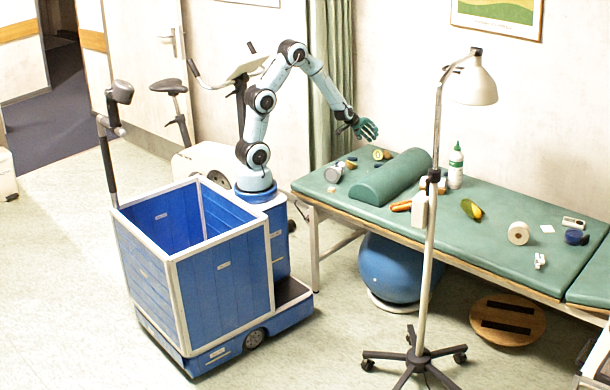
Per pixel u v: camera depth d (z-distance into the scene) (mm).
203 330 2451
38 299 3103
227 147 3490
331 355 2689
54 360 2669
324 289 3140
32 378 2550
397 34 2934
